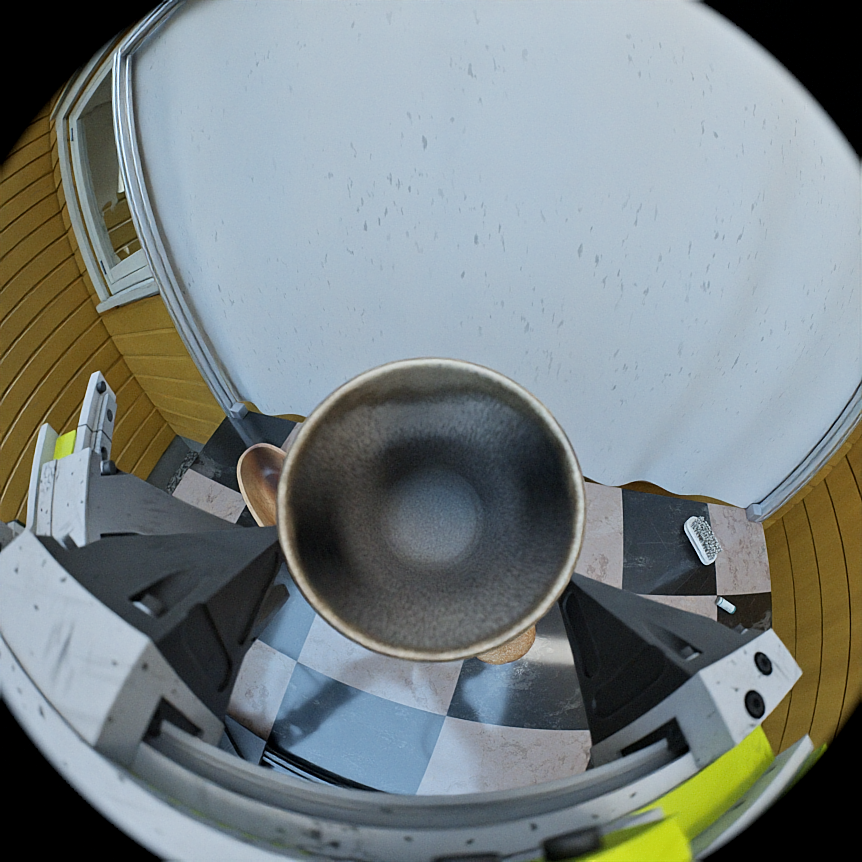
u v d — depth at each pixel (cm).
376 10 7.8
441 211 26.6
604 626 6.1
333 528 10.4
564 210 22.0
